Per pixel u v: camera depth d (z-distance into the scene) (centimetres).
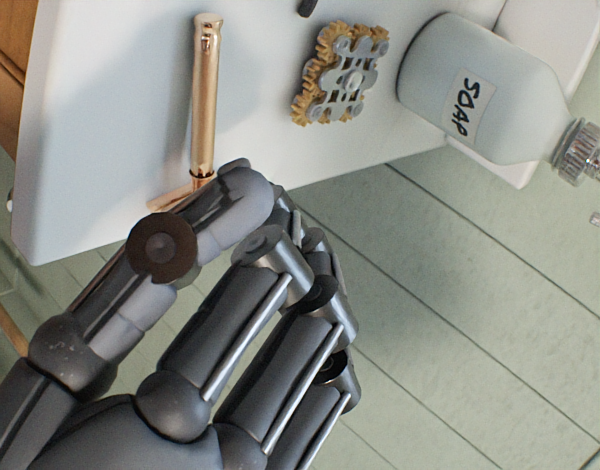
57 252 25.1
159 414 10.6
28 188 22.8
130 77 22.5
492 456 56.9
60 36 19.2
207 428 11.5
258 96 29.1
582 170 32.9
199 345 11.6
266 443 11.9
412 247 57.4
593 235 45.8
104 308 11.6
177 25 22.7
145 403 10.7
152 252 11.7
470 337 55.6
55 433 10.6
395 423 63.8
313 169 37.1
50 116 20.8
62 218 24.2
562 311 49.1
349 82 30.5
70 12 18.8
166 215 11.9
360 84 31.9
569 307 48.6
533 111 33.3
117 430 10.4
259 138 31.2
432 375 59.4
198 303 80.0
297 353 13.2
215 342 11.7
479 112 34.4
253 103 29.1
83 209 24.8
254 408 12.2
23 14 24.6
